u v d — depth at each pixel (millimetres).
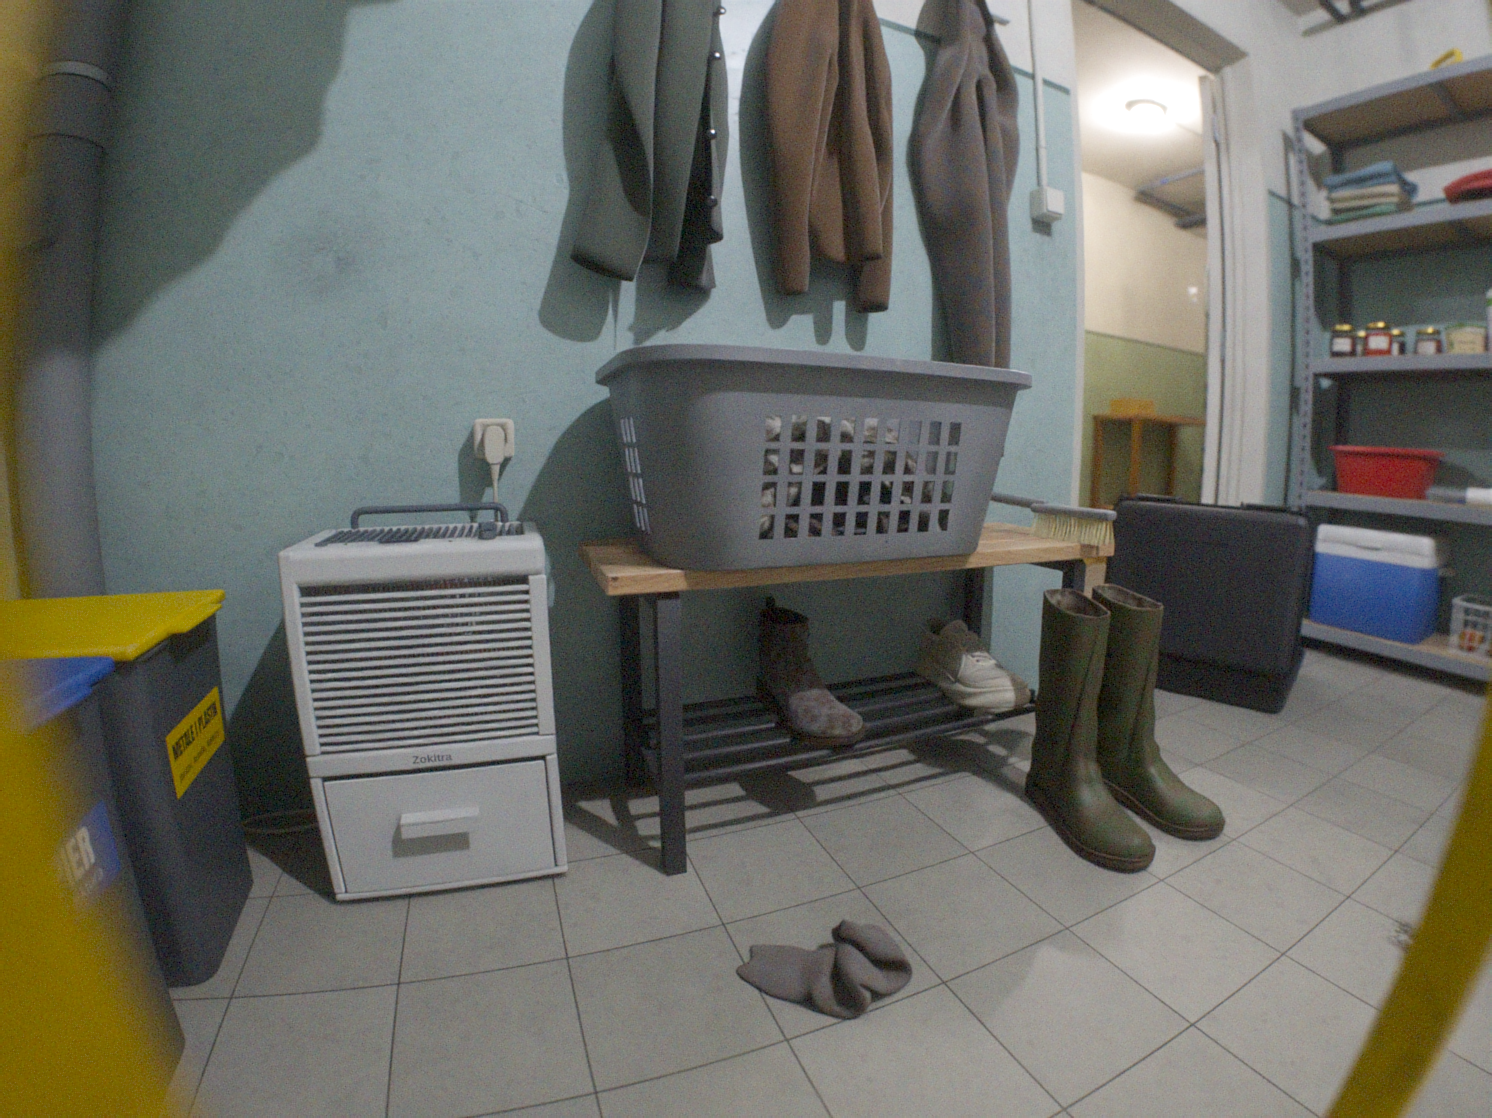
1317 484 2008
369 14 826
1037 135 1329
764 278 1143
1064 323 1427
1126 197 3646
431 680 813
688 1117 500
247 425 862
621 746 1159
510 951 706
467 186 935
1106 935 723
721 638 1206
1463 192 1245
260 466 877
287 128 814
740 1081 543
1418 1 1352
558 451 1051
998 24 1262
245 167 800
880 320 1243
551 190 985
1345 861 789
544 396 1030
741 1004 645
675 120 919
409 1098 484
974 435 892
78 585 699
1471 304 1452
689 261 1021
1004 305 1211
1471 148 1347
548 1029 594
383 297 914
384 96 862
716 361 725
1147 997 611
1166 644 1500
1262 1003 568
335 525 933
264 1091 453
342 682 719
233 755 903
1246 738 1248
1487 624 1474
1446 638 1538
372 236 893
